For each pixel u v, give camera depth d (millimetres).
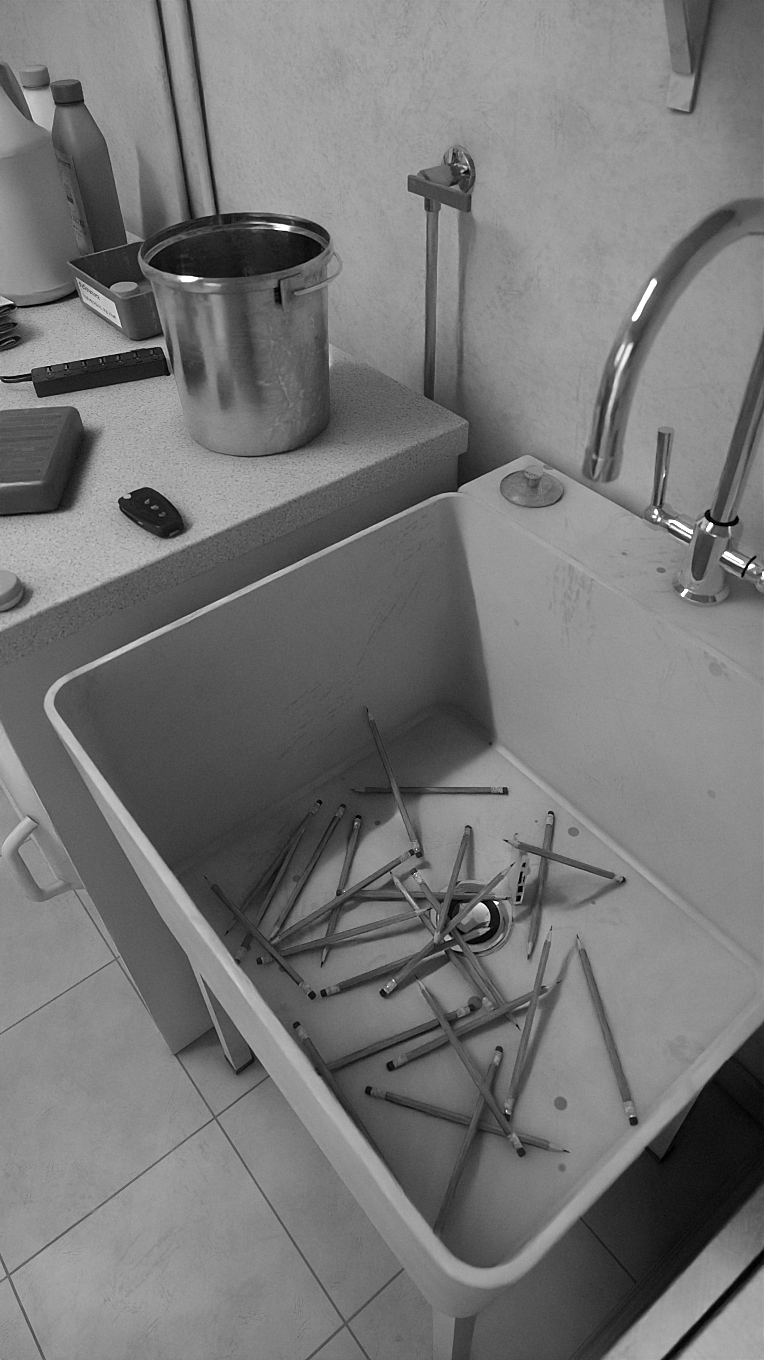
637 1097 779
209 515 826
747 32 610
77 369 1007
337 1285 1128
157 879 638
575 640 880
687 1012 834
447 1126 764
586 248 810
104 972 1445
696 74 649
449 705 1120
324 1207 1194
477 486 935
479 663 1036
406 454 912
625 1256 1146
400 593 960
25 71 1197
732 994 845
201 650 815
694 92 661
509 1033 822
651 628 790
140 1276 1136
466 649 1045
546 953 845
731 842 823
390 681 1033
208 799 931
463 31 803
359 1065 803
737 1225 595
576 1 701
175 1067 1333
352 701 1005
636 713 854
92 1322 1100
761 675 727
